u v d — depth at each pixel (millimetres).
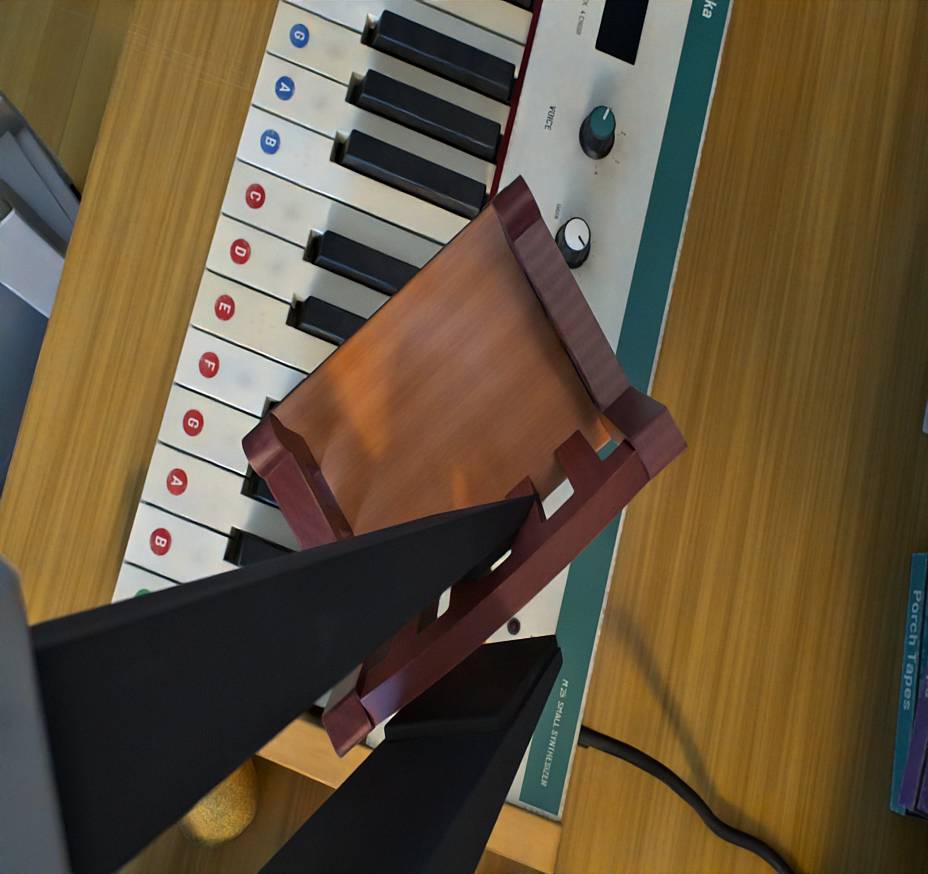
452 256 164
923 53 510
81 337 458
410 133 434
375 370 166
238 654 64
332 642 77
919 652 456
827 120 501
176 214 469
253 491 411
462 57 428
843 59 506
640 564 467
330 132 431
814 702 466
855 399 485
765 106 500
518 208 148
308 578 75
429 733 122
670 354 480
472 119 425
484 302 164
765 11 506
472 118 425
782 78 502
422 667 122
